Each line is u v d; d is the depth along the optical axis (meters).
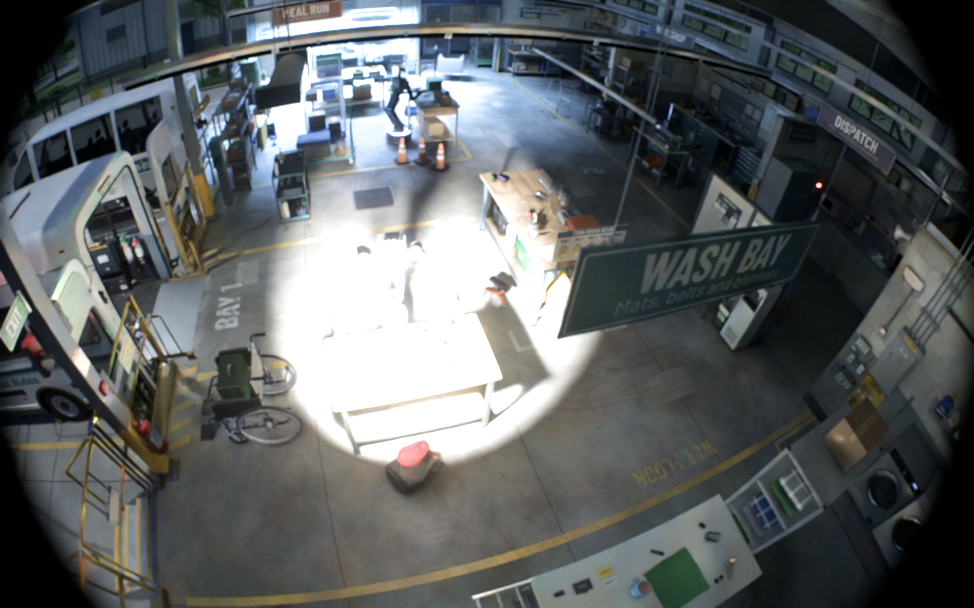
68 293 2.328
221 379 3.159
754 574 2.140
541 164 7.976
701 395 4.368
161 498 2.947
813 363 4.771
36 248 2.487
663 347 4.861
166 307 4.654
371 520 3.216
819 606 2.432
